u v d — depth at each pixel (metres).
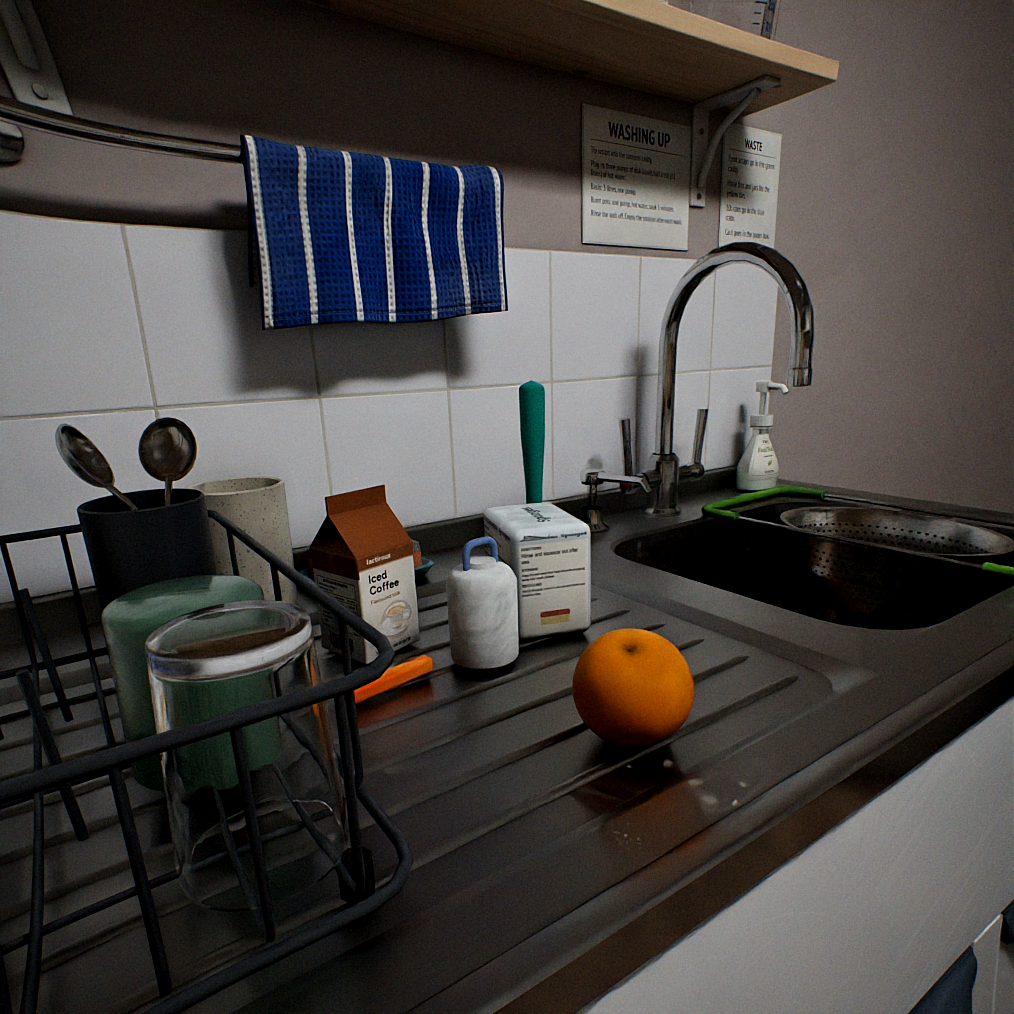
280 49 0.602
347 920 0.258
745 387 1.059
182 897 0.299
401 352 0.722
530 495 0.657
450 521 0.796
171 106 0.566
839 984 0.426
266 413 0.657
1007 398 1.641
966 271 1.389
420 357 0.735
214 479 0.627
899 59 1.102
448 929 0.271
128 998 0.253
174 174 0.577
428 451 0.766
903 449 1.404
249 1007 0.246
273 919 0.242
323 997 0.244
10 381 0.539
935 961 0.525
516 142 0.752
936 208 1.271
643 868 0.298
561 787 0.364
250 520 0.575
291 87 0.613
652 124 0.850
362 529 0.508
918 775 0.425
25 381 0.545
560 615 0.545
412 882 0.307
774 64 0.769
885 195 1.170
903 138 1.161
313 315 0.609
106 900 0.275
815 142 1.036
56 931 0.288
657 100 0.849
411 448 0.753
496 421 0.809
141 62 0.551
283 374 0.658
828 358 1.180
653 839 0.316
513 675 0.491
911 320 1.310
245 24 0.585
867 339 1.237
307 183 0.581
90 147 0.543
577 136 0.795
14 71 0.513
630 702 0.368
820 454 1.232
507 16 0.633
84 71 0.535
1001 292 1.496
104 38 0.538
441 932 0.270
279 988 0.255
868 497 0.978
